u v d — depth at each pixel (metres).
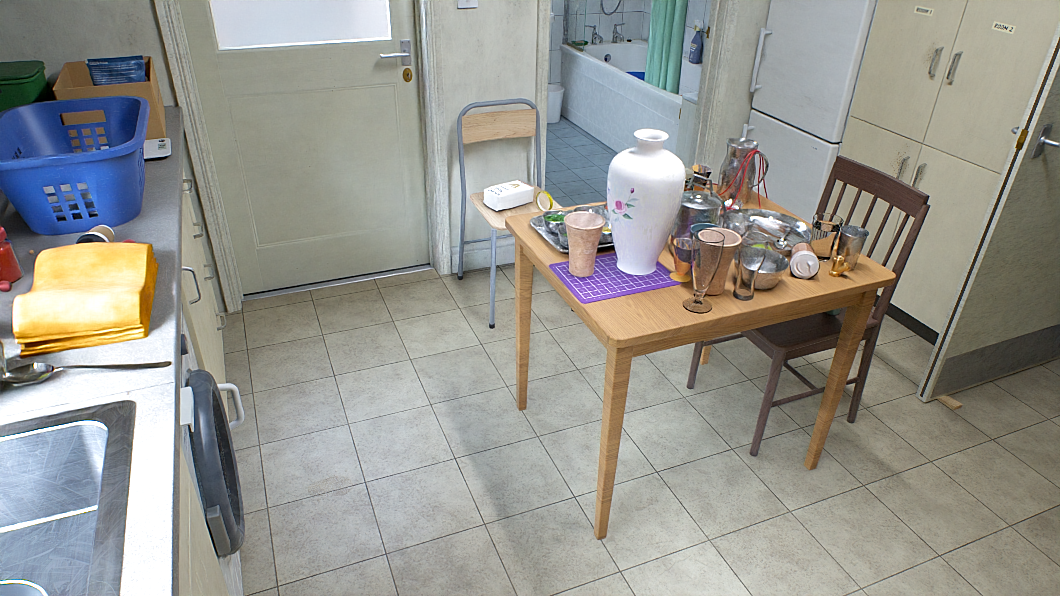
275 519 2.132
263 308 3.139
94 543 0.935
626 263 1.914
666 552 2.059
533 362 2.838
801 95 3.287
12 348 1.307
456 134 3.120
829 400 2.199
